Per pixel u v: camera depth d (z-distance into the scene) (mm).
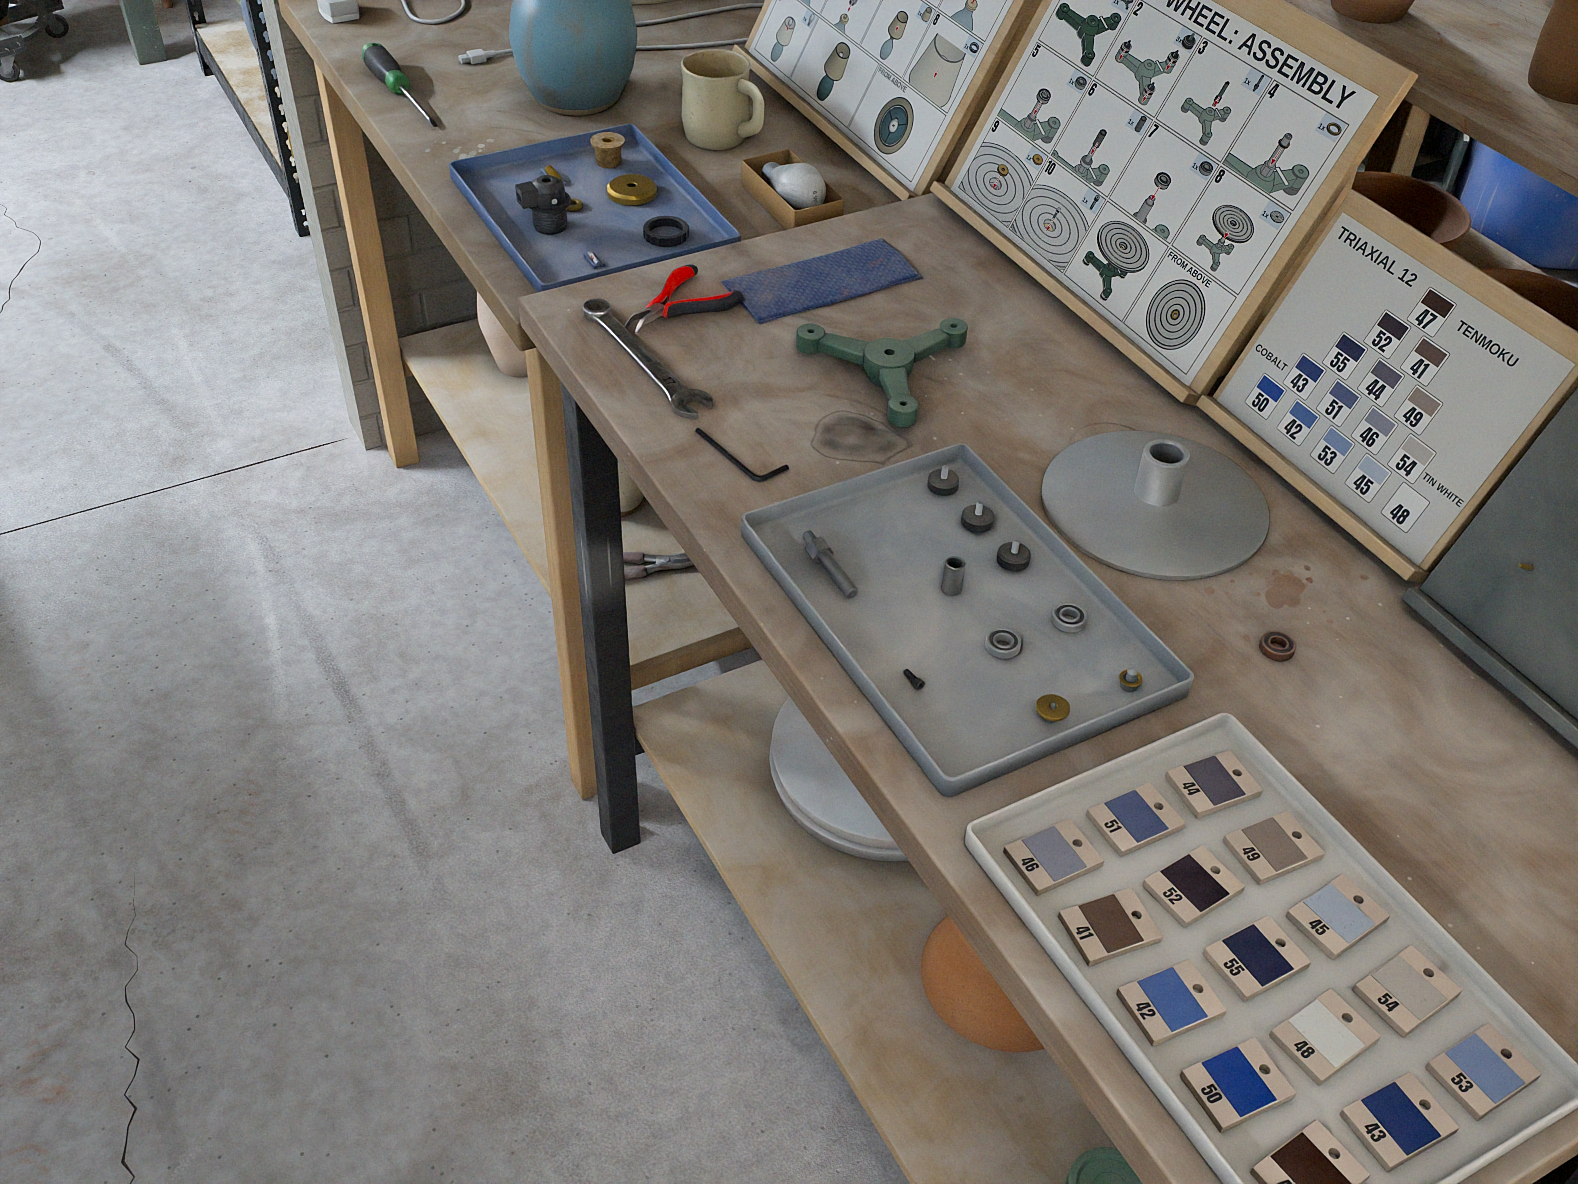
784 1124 1860
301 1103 1860
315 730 2291
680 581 2202
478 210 1748
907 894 1821
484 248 1710
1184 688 1176
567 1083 1890
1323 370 1364
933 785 1118
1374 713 1185
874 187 1838
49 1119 1834
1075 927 1020
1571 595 1172
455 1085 1883
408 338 2621
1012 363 1511
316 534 2608
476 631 2452
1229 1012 986
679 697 2038
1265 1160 905
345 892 2083
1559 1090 953
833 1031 1685
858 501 1345
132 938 2020
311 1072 1889
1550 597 1184
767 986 1998
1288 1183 895
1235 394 1432
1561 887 1070
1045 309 1583
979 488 1363
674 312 1541
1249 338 1489
